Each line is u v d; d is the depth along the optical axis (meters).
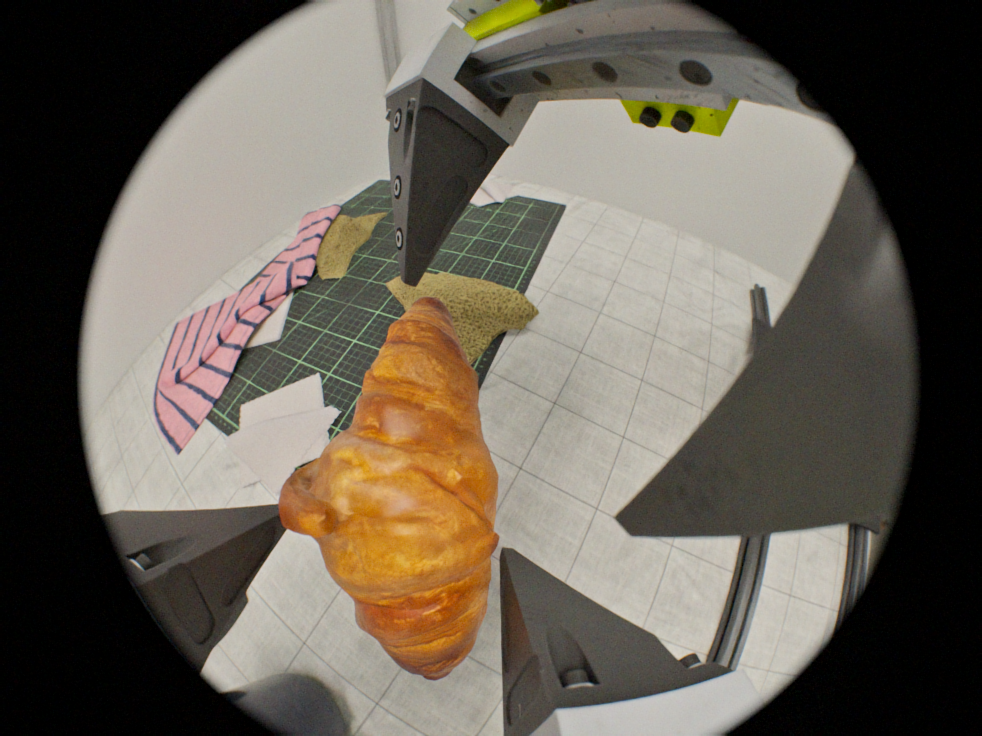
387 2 0.317
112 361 0.263
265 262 0.418
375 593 0.063
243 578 0.059
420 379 0.088
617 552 0.207
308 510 0.058
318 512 0.057
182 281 0.343
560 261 0.407
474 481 0.082
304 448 0.241
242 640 0.151
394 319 0.336
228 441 0.236
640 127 0.384
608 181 0.487
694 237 0.474
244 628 0.157
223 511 0.065
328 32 0.303
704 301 0.372
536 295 0.364
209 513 0.061
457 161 0.081
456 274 0.382
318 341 0.317
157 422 0.249
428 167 0.078
